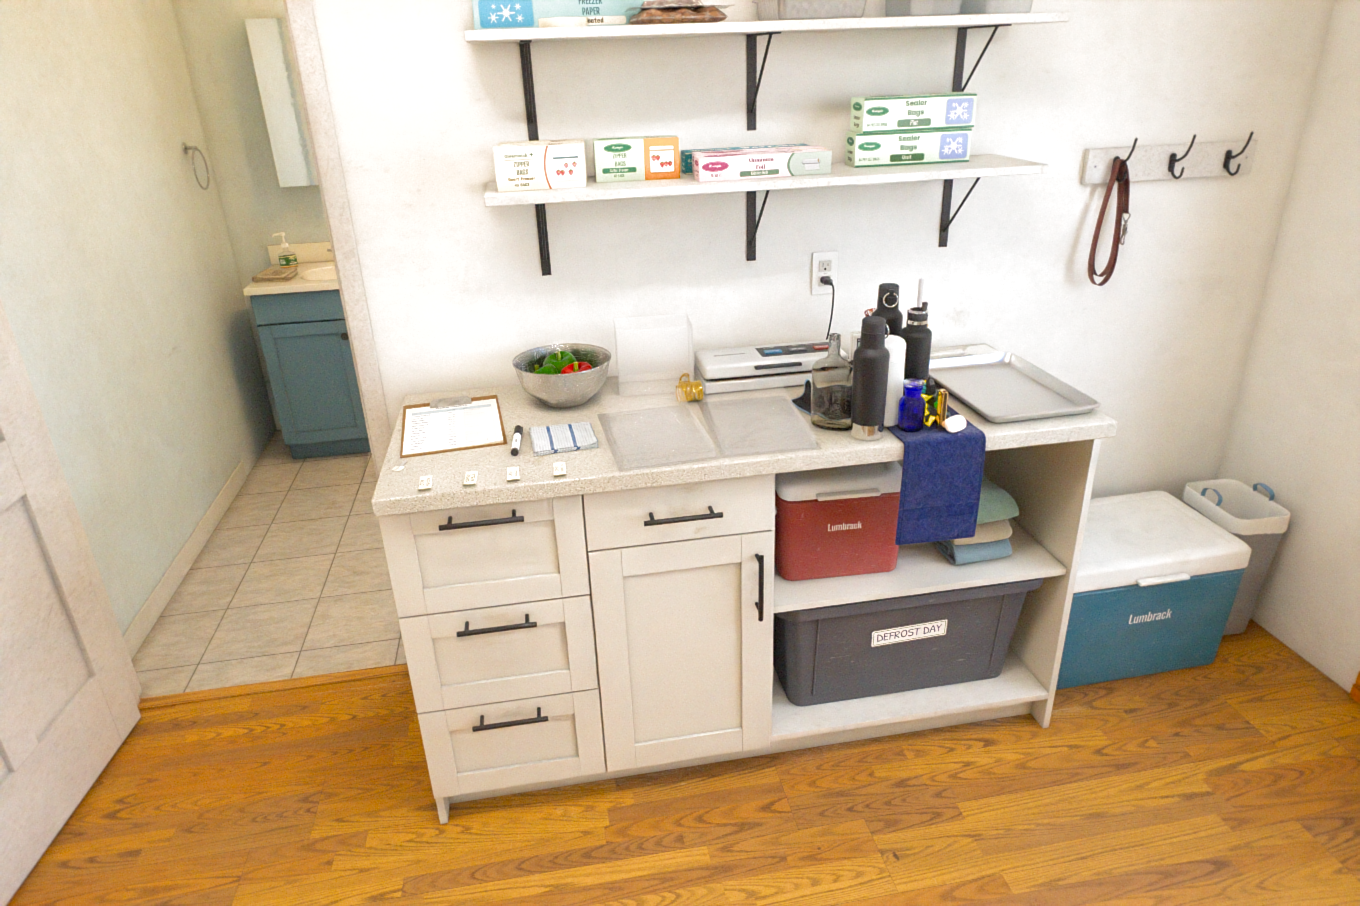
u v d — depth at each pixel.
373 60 1.938
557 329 2.255
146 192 3.215
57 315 2.535
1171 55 2.245
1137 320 2.544
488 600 1.862
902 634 2.209
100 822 2.153
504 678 1.955
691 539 1.895
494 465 1.826
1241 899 1.859
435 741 1.987
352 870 2.000
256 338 4.261
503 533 1.813
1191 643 2.498
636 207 2.166
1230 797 2.108
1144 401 2.662
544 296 2.215
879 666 2.251
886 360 1.806
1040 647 2.310
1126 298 2.508
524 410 2.108
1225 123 2.345
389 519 1.747
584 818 2.115
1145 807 2.089
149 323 3.129
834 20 1.827
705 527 1.883
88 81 2.863
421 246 2.115
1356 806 2.071
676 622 1.980
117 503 2.770
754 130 2.140
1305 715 2.353
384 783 2.239
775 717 2.244
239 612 2.968
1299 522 2.535
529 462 1.834
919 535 1.949
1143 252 2.458
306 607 2.982
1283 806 2.079
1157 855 1.966
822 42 2.086
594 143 1.970
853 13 1.860
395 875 1.984
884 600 2.109
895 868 1.957
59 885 1.989
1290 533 2.570
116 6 3.125
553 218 2.142
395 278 2.134
